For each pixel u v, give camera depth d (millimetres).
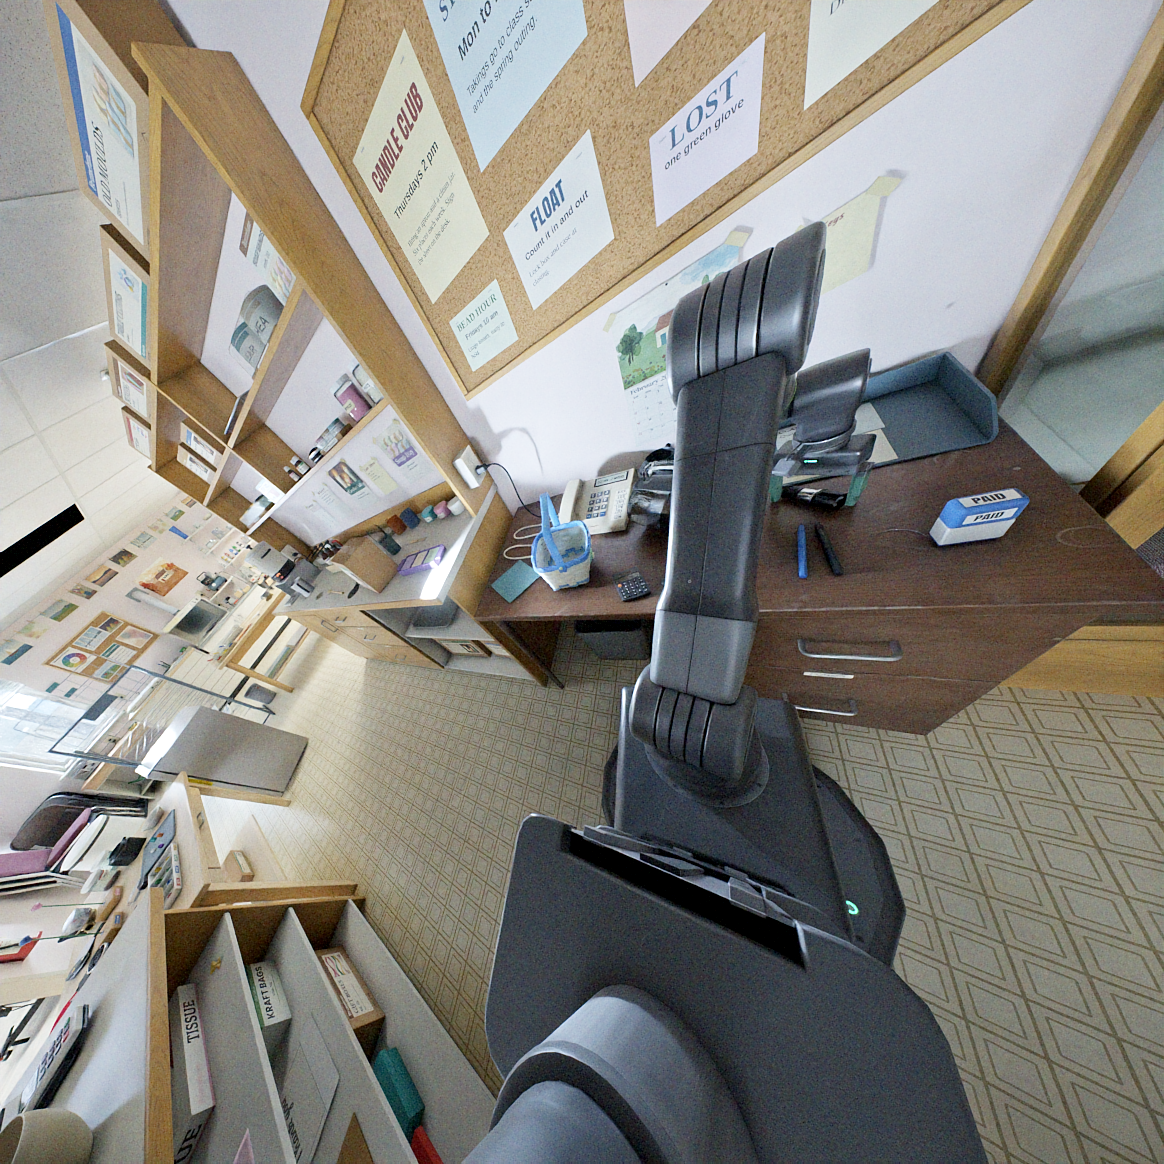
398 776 1698
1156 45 331
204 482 1908
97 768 3584
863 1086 79
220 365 1201
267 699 3401
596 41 442
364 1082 712
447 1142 763
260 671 4373
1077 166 408
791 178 483
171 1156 450
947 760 727
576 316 696
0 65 659
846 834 612
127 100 534
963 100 399
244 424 1146
